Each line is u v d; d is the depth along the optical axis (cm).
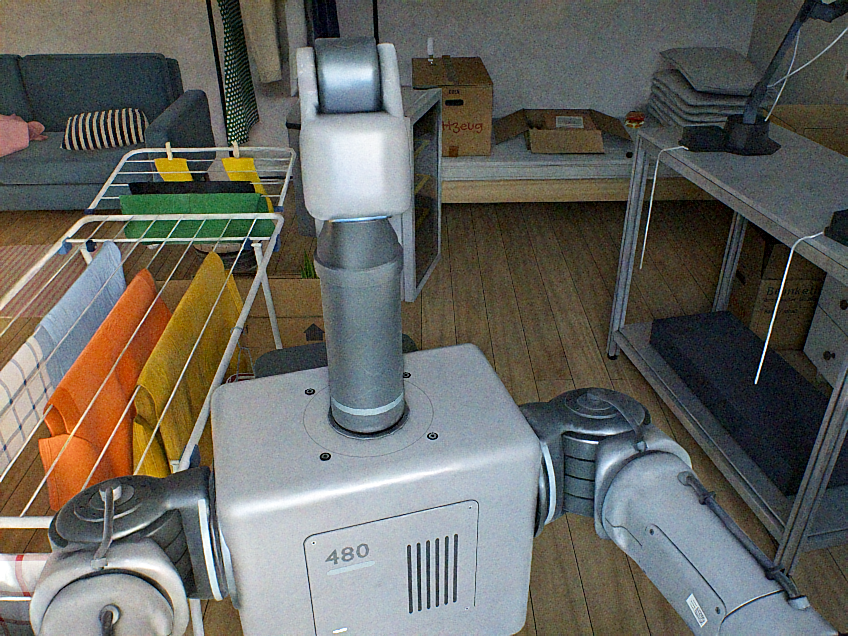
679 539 53.3
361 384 56.2
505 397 63.3
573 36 425.3
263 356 78.4
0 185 385.1
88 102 410.5
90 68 401.6
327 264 51.8
